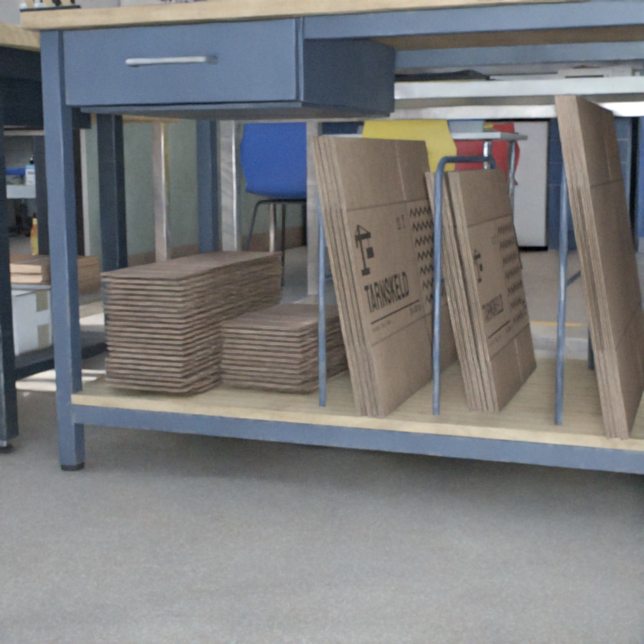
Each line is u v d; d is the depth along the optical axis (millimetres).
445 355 2393
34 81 2436
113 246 2701
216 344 2205
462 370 1971
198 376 2116
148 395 2137
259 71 1905
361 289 1917
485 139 4853
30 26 2030
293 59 1880
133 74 1990
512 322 2200
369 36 1846
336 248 1923
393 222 2160
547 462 1843
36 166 4827
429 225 2422
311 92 1947
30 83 2422
